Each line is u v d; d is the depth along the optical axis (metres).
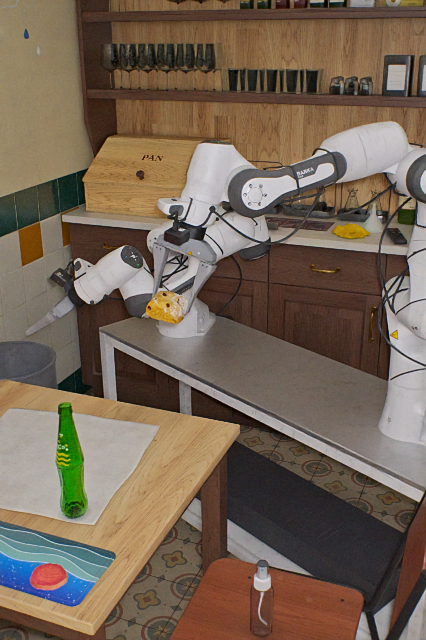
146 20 2.937
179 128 3.304
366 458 1.790
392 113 2.939
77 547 1.388
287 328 2.970
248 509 2.317
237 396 2.100
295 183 1.538
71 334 3.393
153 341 2.461
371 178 3.060
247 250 2.154
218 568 1.747
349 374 2.215
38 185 3.007
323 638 1.546
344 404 2.042
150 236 2.333
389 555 2.094
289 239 2.800
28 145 2.916
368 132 1.595
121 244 3.120
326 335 2.909
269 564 2.220
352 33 2.892
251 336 2.491
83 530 1.439
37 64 2.901
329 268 2.806
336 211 3.157
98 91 3.123
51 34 2.959
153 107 3.316
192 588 2.338
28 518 1.476
